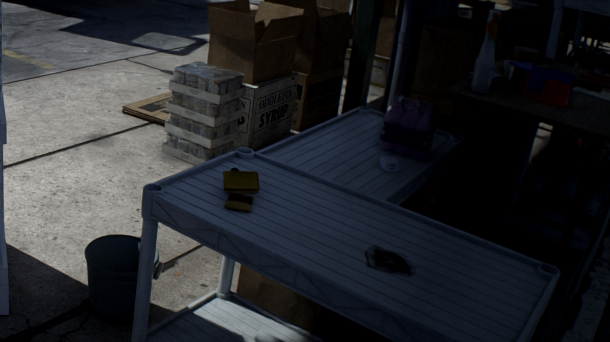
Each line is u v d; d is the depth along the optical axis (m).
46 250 2.233
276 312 1.776
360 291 1.063
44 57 4.714
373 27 3.115
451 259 1.167
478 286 1.073
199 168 1.576
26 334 1.810
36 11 6.435
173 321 1.718
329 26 3.176
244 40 2.945
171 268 2.122
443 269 1.134
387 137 1.858
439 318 0.993
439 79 2.238
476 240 1.217
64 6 6.719
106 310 1.831
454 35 2.154
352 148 1.891
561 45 3.252
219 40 3.068
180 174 1.534
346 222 1.324
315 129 2.025
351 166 1.763
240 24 2.923
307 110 3.320
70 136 3.247
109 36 5.396
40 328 1.827
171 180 1.516
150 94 3.908
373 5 3.067
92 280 1.829
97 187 2.704
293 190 1.474
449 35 2.169
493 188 2.463
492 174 2.440
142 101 3.666
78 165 2.915
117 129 3.344
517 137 2.422
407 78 3.045
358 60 3.204
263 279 1.793
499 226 2.304
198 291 1.994
